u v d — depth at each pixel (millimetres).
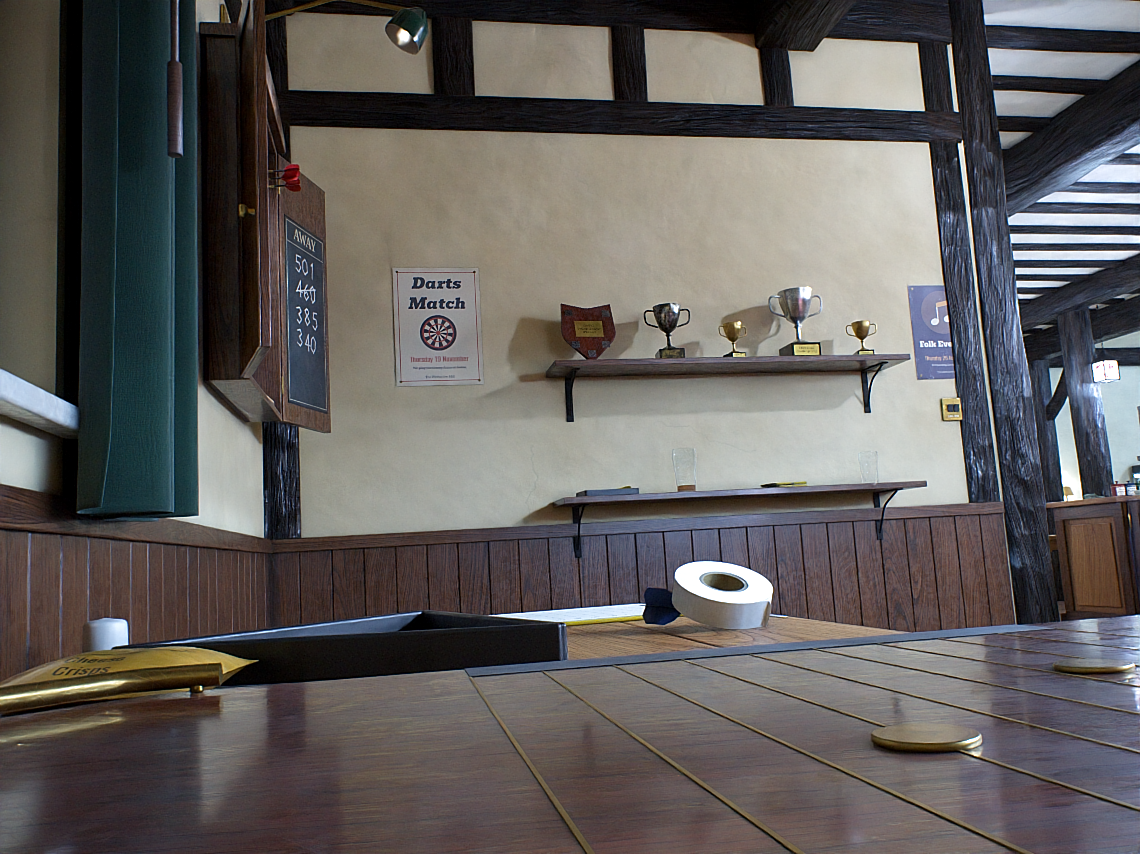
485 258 3344
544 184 3422
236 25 2180
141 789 227
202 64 2163
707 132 3554
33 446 1072
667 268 3467
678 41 3601
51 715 365
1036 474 3611
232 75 2172
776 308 3526
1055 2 3961
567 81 3494
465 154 3382
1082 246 7370
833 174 3647
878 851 151
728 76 3620
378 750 258
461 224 3345
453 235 3334
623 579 3280
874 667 364
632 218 3468
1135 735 223
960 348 3633
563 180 3438
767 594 847
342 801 204
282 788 219
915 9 3790
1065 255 7679
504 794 202
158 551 1629
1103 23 4149
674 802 187
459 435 3242
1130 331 9269
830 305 3569
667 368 3282
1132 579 6657
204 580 2017
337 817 191
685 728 264
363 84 3348
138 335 1159
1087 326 8673
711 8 3623
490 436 3261
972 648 405
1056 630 456
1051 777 190
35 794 228
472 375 3276
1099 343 10727
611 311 3404
